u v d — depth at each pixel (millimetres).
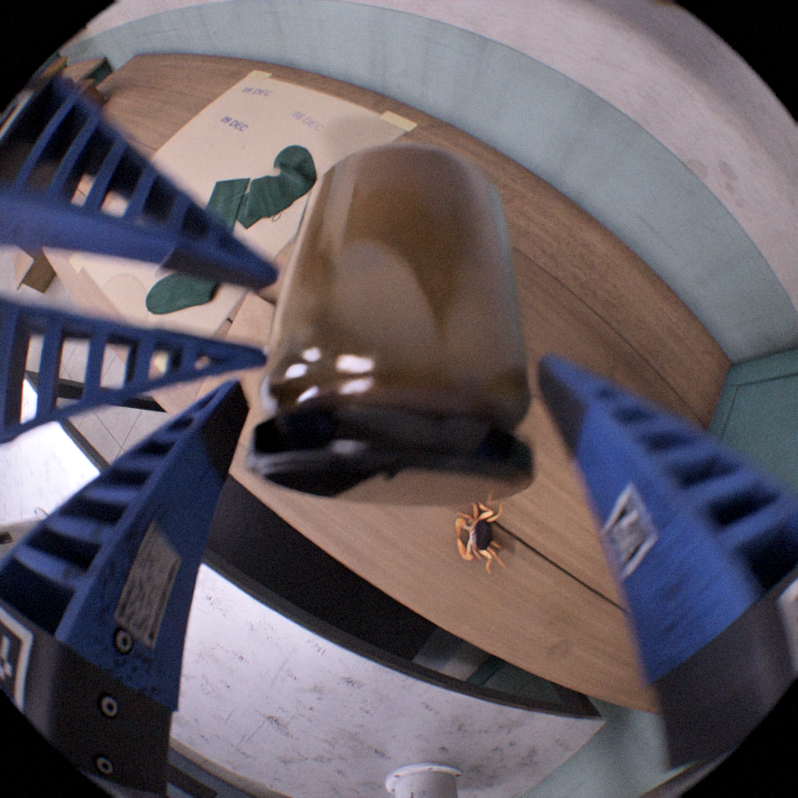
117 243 58
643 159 315
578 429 76
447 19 278
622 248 468
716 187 257
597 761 442
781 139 106
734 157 196
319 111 485
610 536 62
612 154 346
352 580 978
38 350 1349
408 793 303
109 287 454
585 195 450
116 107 504
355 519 430
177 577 56
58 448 400
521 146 446
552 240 466
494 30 265
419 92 449
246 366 80
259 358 83
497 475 85
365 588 977
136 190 53
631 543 54
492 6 225
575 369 87
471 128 471
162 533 55
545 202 472
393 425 75
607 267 464
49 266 1298
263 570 976
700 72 134
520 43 267
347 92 491
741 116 138
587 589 424
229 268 76
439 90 424
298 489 120
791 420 261
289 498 432
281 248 459
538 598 422
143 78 515
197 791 877
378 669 383
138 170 54
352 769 360
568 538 430
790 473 231
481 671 1211
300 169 470
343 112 485
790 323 282
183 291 450
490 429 81
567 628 418
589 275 462
